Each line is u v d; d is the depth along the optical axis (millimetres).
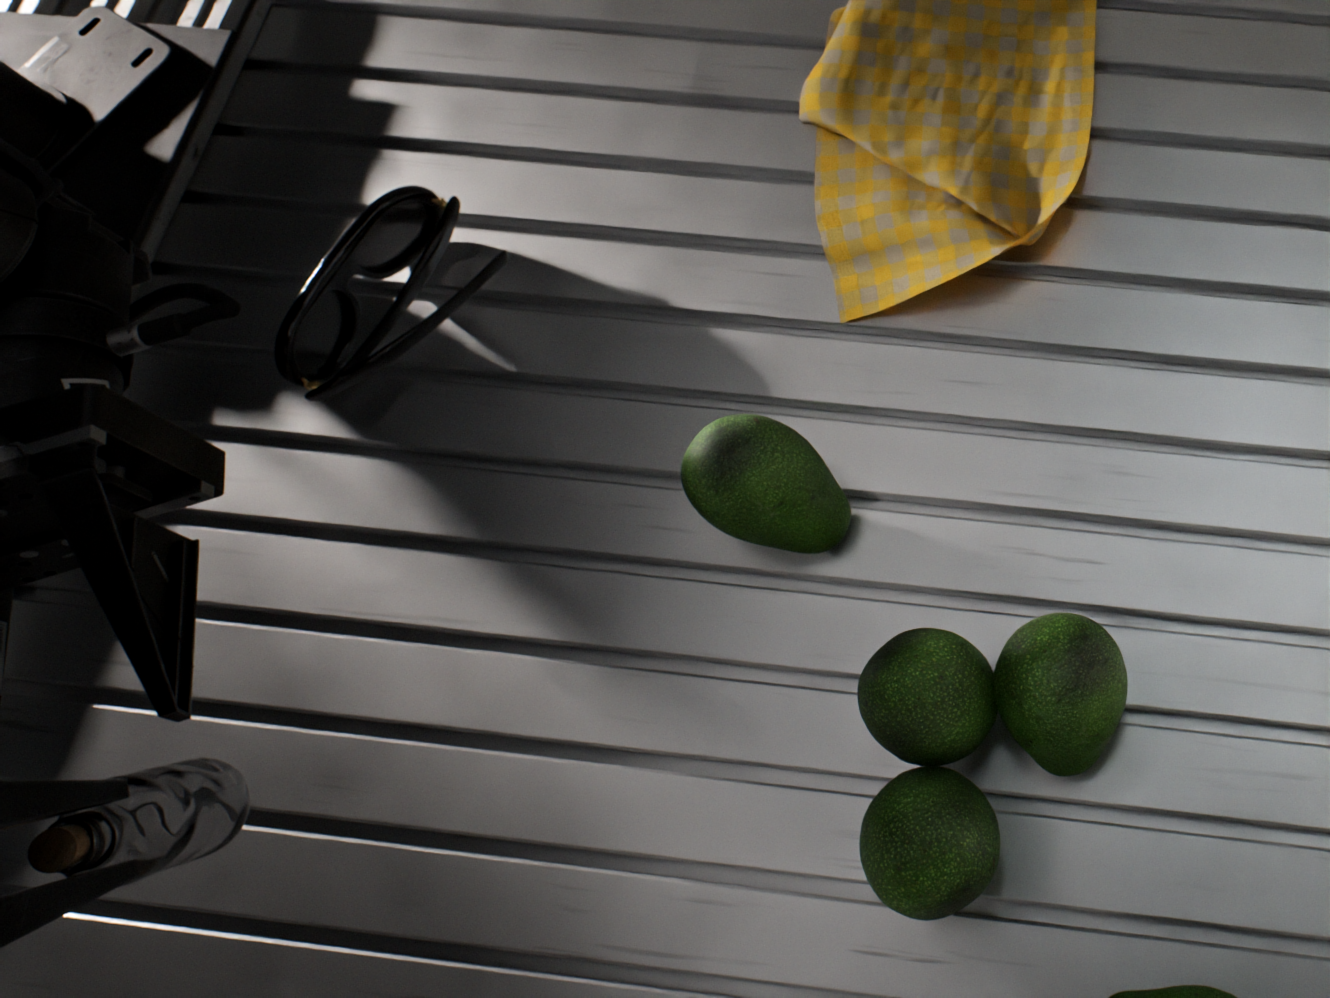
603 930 694
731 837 711
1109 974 681
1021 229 841
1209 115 881
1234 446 794
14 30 887
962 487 784
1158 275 836
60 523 483
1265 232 846
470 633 759
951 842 624
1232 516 773
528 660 751
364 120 895
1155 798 713
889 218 840
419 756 731
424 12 937
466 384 818
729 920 695
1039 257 843
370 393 817
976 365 815
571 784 724
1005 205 841
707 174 886
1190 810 711
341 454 803
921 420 814
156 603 513
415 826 717
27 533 512
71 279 540
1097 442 806
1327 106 881
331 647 756
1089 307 828
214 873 710
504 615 761
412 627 761
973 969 683
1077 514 777
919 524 776
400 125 893
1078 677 653
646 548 774
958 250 821
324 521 786
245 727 740
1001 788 717
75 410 492
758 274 843
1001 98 881
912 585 762
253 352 839
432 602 765
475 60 912
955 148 853
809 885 712
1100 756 723
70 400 494
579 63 909
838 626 754
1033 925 690
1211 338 818
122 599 491
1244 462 786
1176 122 879
